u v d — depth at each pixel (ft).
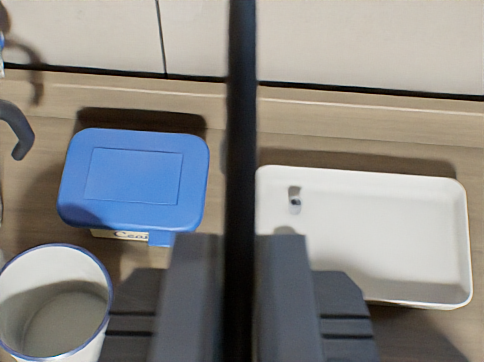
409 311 1.991
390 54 2.035
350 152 2.217
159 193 1.957
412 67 2.075
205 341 0.283
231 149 0.340
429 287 2.014
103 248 2.063
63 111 2.225
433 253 2.061
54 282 1.924
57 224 2.095
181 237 0.350
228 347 0.357
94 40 2.077
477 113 2.091
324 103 2.101
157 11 1.979
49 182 2.157
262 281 0.319
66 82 2.119
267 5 1.909
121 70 2.183
